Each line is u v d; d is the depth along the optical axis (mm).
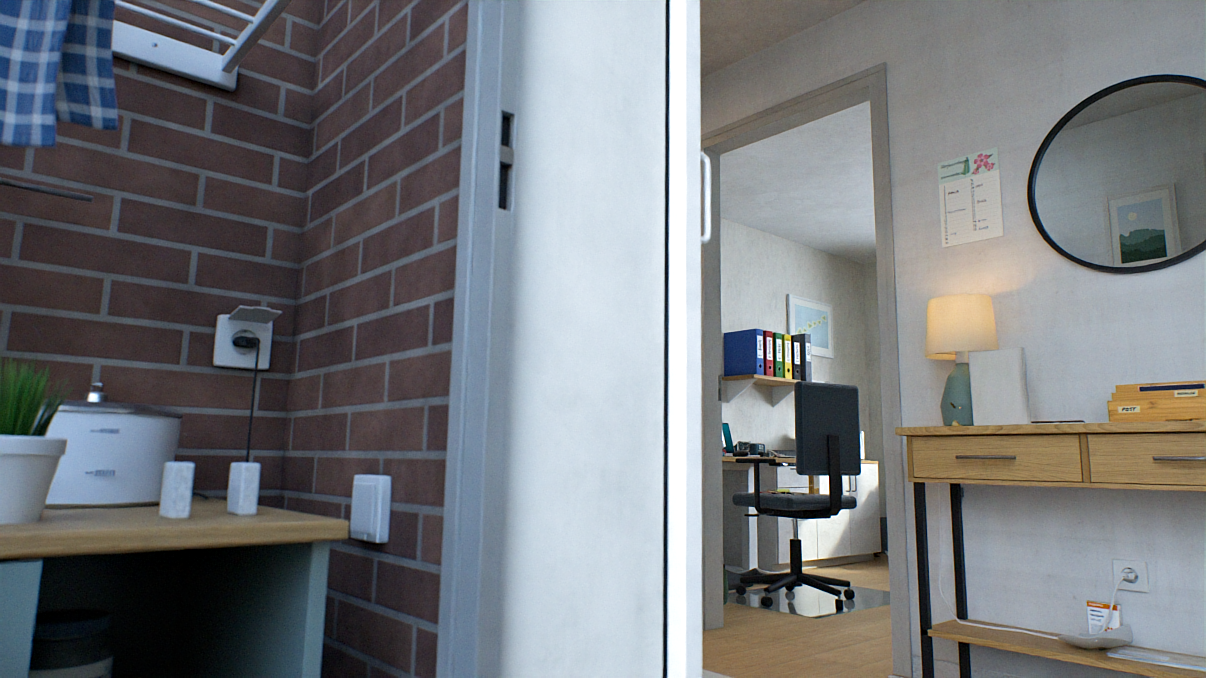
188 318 1195
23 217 1072
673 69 1057
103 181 1140
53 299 1084
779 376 5437
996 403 2211
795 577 3936
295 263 1313
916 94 2789
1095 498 2220
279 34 1338
